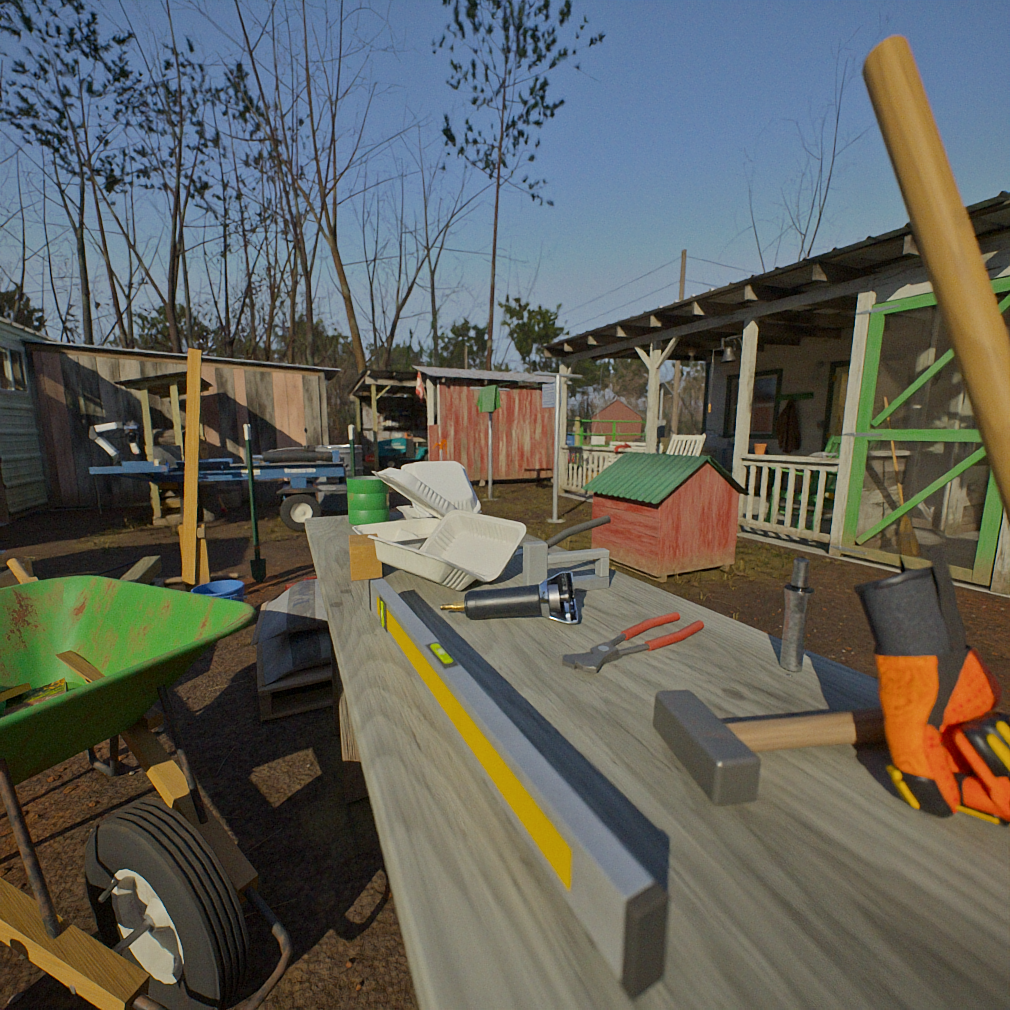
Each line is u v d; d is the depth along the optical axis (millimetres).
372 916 1013
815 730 418
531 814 321
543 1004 237
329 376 8254
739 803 367
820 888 299
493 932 272
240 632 2439
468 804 365
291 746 1559
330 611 756
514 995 241
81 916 1010
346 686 555
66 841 1193
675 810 360
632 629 662
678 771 401
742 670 573
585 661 565
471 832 339
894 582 388
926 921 279
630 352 7097
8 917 744
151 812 813
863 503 3784
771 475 7833
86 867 855
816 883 302
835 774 399
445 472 1453
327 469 5388
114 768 1374
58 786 1379
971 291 327
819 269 3681
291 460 5182
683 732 402
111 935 851
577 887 277
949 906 288
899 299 3491
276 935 813
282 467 5180
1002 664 2132
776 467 4422
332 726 1665
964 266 330
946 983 247
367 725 463
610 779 392
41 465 6068
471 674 561
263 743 1573
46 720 786
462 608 721
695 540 3357
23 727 753
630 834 338
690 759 391
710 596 3006
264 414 7073
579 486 7415
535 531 4971
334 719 1593
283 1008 850
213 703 1802
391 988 882
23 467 5644
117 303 23939
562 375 5312
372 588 738
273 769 1453
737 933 272
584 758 417
